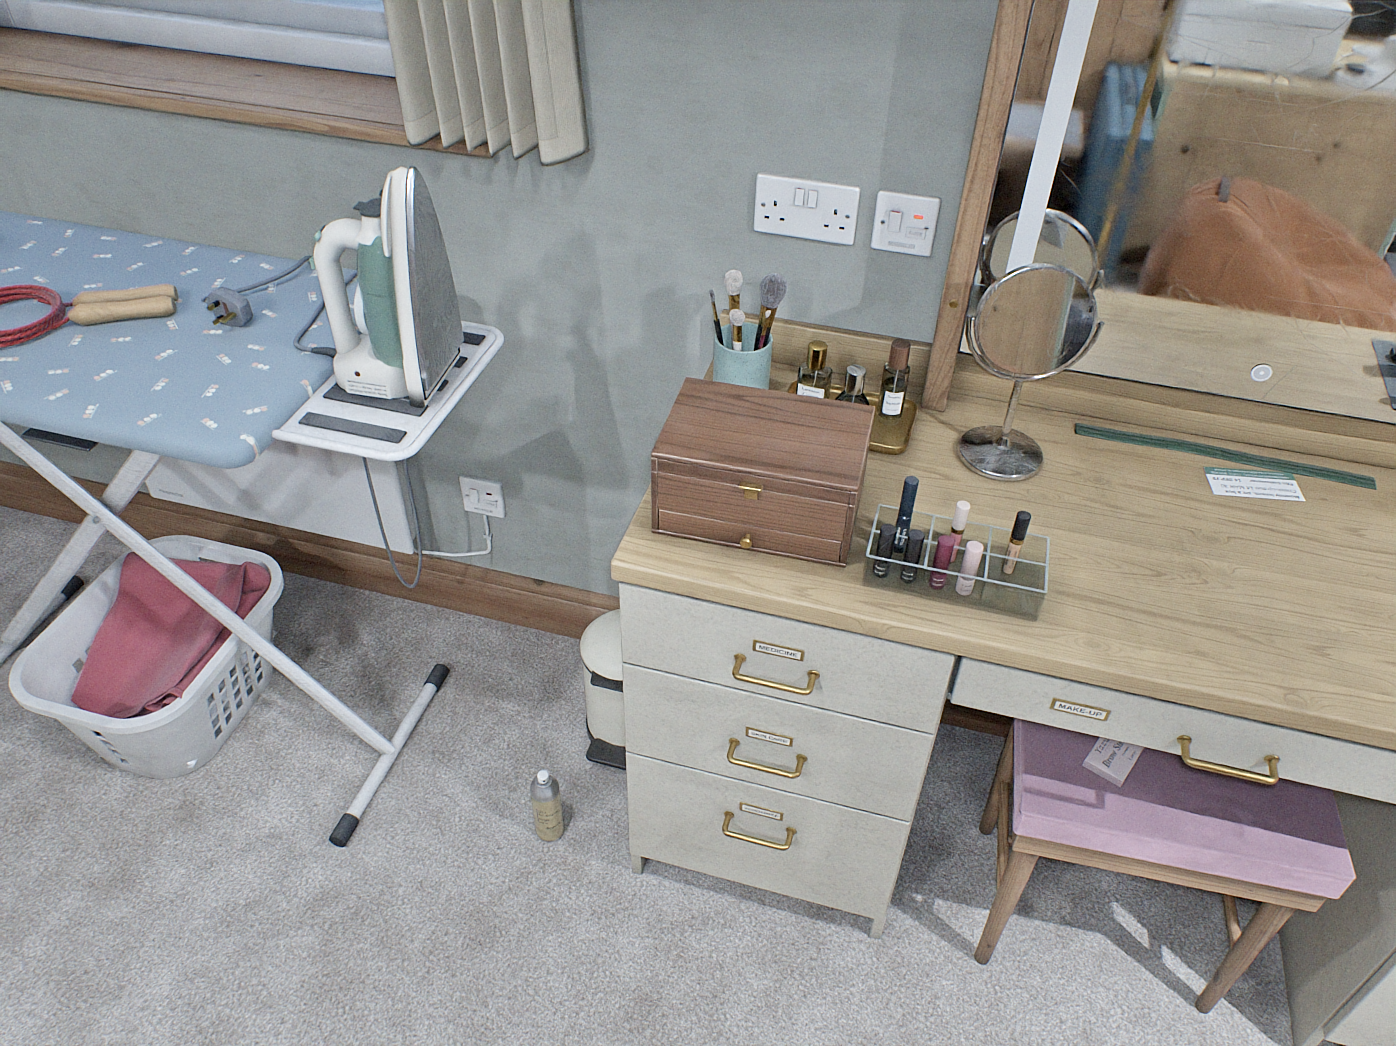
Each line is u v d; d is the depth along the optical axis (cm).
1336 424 147.3
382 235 121.3
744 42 138.2
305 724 205.5
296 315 147.0
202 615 200.6
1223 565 133.8
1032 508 141.2
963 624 125.2
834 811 152.9
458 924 176.0
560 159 149.0
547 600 218.2
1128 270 136.7
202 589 180.8
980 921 178.4
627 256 163.4
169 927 174.4
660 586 132.0
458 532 215.0
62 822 188.4
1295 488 145.4
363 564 227.2
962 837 190.3
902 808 148.0
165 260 157.7
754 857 166.4
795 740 144.9
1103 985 170.8
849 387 148.4
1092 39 120.9
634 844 173.8
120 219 186.5
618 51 143.5
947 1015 166.6
